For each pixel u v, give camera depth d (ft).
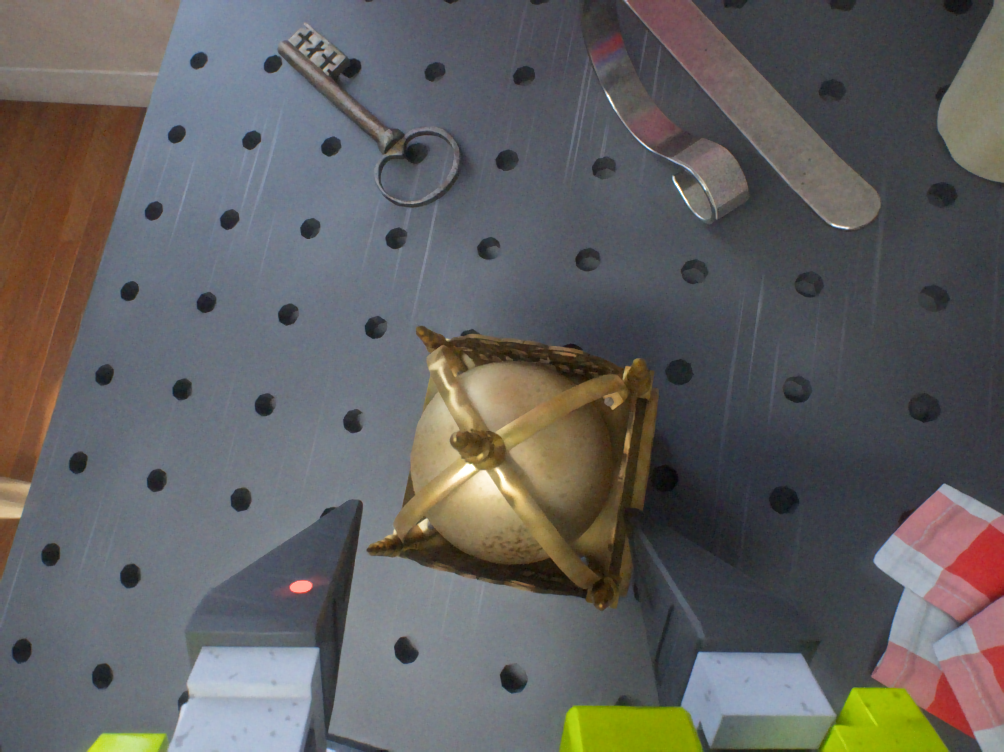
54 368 4.561
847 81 1.017
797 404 0.935
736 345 0.969
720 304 0.986
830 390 0.930
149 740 0.399
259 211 1.184
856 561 0.879
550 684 0.923
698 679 0.430
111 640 1.070
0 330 4.722
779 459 0.924
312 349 1.106
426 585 0.986
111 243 1.235
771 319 0.966
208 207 1.208
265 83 1.241
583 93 1.104
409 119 1.161
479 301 1.064
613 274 1.028
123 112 4.914
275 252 1.160
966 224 0.939
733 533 0.917
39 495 1.153
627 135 1.072
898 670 0.829
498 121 1.125
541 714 0.918
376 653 0.980
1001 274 0.917
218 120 1.245
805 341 0.950
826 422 0.922
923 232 0.949
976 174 0.943
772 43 1.055
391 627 0.984
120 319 1.196
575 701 0.912
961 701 0.780
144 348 1.173
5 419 4.553
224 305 1.158
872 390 0.919
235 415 1.109
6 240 4.883
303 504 1.052
